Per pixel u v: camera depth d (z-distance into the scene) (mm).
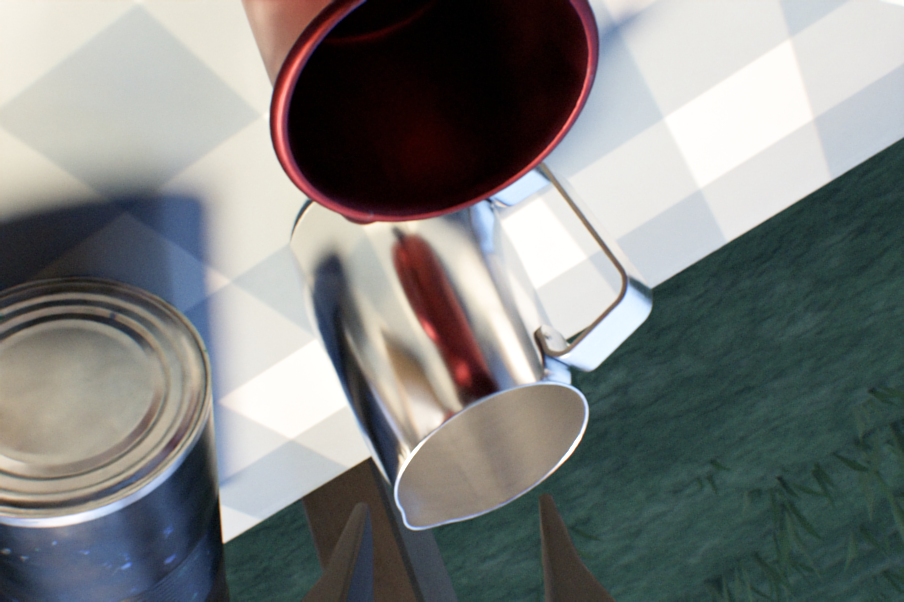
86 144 331
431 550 994
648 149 434
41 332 357
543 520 233
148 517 339
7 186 333
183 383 351
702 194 475
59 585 349
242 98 338
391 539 945
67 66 306
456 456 393
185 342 362
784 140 464
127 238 370
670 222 484
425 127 309
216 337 432
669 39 386
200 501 371
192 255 388
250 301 422
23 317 360
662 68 398
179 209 367
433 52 324
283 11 249
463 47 318
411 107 315
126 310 368
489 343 332
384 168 297
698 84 413
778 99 438
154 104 328
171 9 303
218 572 439
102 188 347
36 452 327
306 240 381
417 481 377
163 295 400
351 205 279
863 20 417
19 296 365
